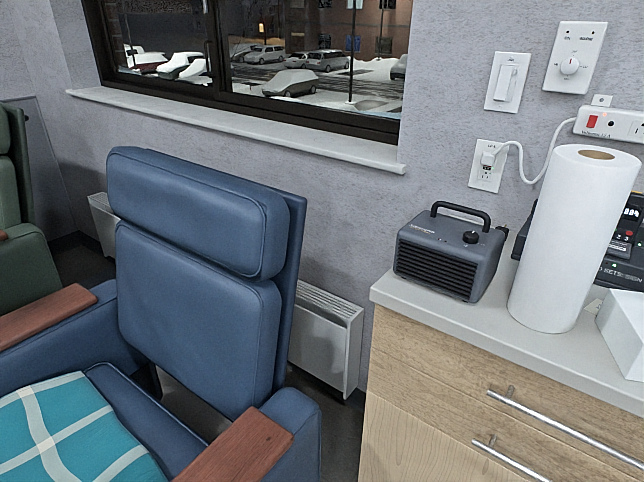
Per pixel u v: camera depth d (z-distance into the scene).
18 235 1.557
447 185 1.022
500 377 0.699
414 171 1.061
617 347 0.610
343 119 1.295
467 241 0.699
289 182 1.344
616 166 0.526
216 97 1.599
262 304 0.851
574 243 0.581
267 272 0.813
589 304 0.728
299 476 0.898
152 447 0.974
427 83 0.953
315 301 1.376
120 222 1.119
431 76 0.941
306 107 1.362
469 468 0.831
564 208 0.570
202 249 0.863
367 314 1.371
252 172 1.432
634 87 0.737
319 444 0.969
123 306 1.149
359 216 1.227
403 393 0.859
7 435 0.945
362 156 1.123
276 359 0.986
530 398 0.680
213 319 0.916
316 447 0.938
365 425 0.984
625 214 0.780
